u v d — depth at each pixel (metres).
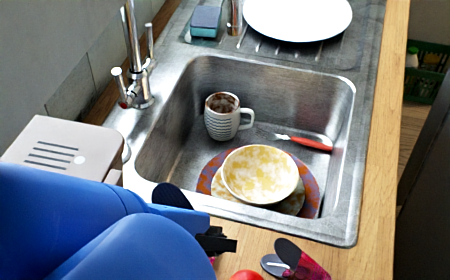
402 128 2.232
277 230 0.794
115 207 0.339
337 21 1.188
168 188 0.529
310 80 1.090
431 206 1.286
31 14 0.226
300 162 1.093
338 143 1.061
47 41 0.242
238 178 1.050
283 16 1.219
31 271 0.264
